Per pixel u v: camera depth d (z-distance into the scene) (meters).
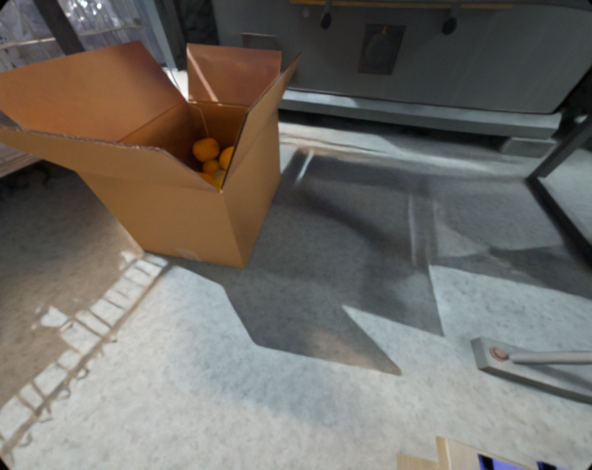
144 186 0.372
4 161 0.524
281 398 0.356
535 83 0.768
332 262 0.534
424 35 0.751
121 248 0.547
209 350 0.400
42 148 0.282
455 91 0.831
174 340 0.410
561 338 0.431
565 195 0.725
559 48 0.703
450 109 0.866
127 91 0.476
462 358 0.401
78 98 0.401
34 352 0.395
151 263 0.520
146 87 0.514
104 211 0.632
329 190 0.720
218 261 0.511
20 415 0.340
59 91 0.381
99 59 0.445
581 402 0.366
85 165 0.327
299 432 0.330
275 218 0.629
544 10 0.660
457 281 0.507
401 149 0.914
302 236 0.587
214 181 0.569
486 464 0.194
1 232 0.572
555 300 0.482
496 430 0.339
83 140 0.231
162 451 0.315
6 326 0.423
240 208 0.436
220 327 0.427
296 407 0.349
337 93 0.932
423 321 0.444
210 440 0.323
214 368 0.382
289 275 0.508
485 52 0.745
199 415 0.340
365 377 0.378
